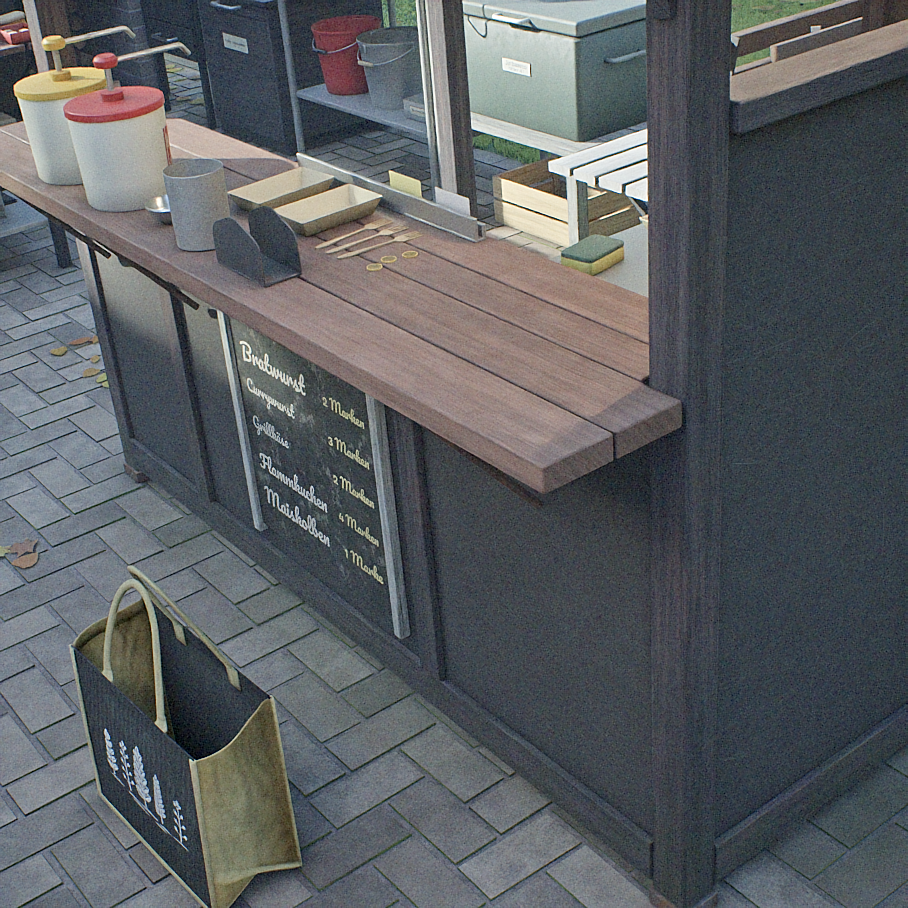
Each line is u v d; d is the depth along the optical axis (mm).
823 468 2019
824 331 1901
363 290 2137
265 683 2846
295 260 2208
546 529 2144
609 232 4788
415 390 1830
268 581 3167
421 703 2751
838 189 1809
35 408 4028
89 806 2576
